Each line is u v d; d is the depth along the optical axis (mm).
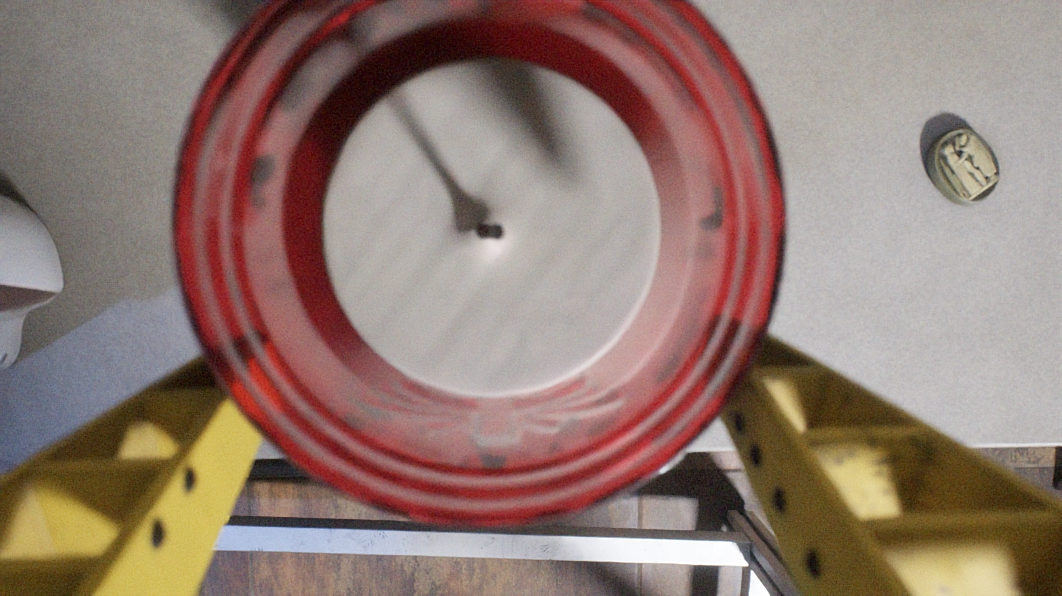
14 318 249
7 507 80
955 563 73
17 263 230
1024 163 272
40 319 259
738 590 1240
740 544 1086
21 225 238
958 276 275
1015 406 281
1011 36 267
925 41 266
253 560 1191
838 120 267
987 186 267
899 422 90
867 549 68
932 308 276
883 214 271
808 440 86
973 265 275
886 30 264
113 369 262
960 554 73
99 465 82
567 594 1225
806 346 275
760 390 96
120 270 259
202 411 92
